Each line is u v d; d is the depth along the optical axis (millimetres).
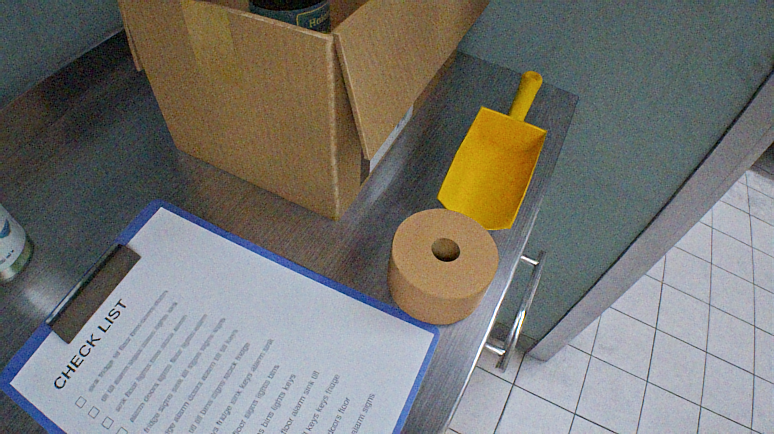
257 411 304
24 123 450
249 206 426
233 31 293
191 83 363
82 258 376
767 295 1398
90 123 490
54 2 447
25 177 432
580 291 931
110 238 392
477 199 445
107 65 525
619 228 752
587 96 610
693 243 1532
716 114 522
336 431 300
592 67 575
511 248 413
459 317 352
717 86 497
